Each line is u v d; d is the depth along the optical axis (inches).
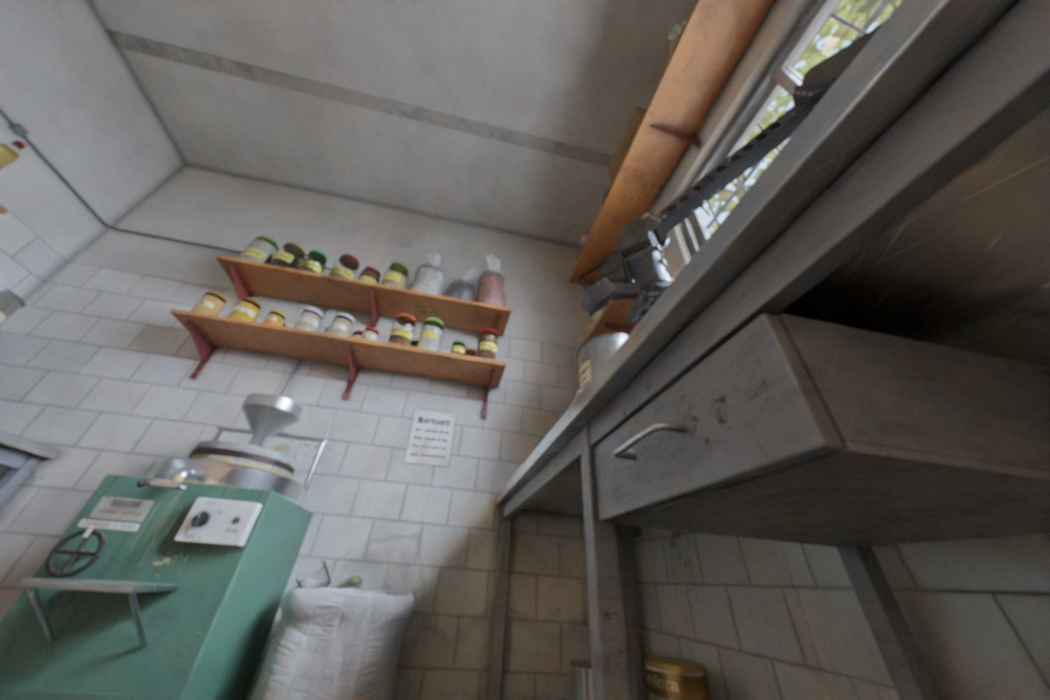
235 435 58.51
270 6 65.45
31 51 59.85
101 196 74.21
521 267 96.45
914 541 21.60
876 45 8.79
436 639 49.10
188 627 31.06
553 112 77.13
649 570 54.94
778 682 32.69
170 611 31.39
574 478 41.86
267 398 47.95
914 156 8.75
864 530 19.65
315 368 67.98
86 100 68.77
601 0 62.00
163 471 38.56
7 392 55.39
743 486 13.67
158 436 56.18
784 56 47.60
